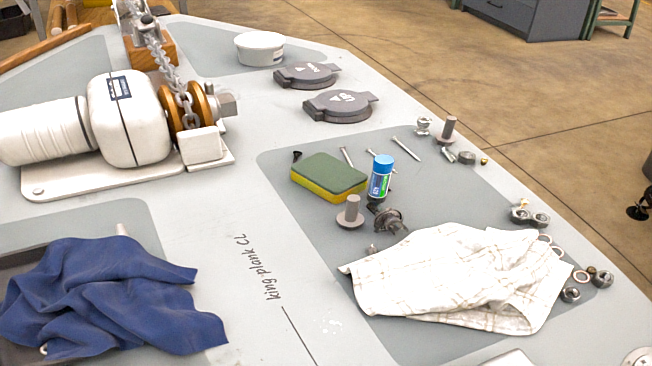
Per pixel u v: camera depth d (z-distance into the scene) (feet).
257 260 2.013
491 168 2.547
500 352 1.644
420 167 2.542
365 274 1.847
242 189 2.380
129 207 2.257
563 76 8.962
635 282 4.783
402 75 8.642
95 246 1.942
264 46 3.322
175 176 2.452
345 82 3.296
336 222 2.205
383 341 1.699
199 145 2.380
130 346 1.639
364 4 12.020
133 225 2.161
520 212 2.232
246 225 2.181
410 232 2.158
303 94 3.149
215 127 2.363
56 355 1.498
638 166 6.581
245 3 11.959
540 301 1.816
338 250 2.067
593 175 6.377
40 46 3.708
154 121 2.231
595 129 7.379
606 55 10.143
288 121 2.881
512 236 2.083
